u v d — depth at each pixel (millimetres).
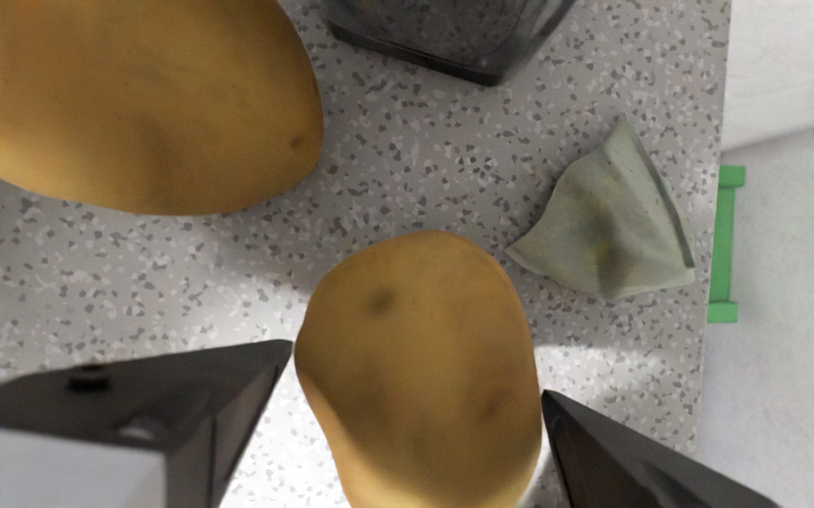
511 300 104
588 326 153
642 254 113
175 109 86
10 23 77
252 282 135
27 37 78
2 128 83
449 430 91
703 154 156
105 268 129
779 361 663
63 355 129
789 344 648
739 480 726
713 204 158
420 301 92
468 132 143
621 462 83
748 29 371
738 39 388
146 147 89
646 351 156
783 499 646
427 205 142
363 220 140
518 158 146
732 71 455
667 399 158
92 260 129
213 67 85
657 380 157
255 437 138
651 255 112
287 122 98
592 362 153
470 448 94
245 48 88
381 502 100
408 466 94
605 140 143
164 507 54
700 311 159
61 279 128
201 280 133
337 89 136
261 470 139
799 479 623
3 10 77
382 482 98
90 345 130
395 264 96
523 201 147
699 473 87
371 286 95
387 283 94
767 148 704
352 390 93
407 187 141
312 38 135
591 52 148
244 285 135
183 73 84
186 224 132
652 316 156
